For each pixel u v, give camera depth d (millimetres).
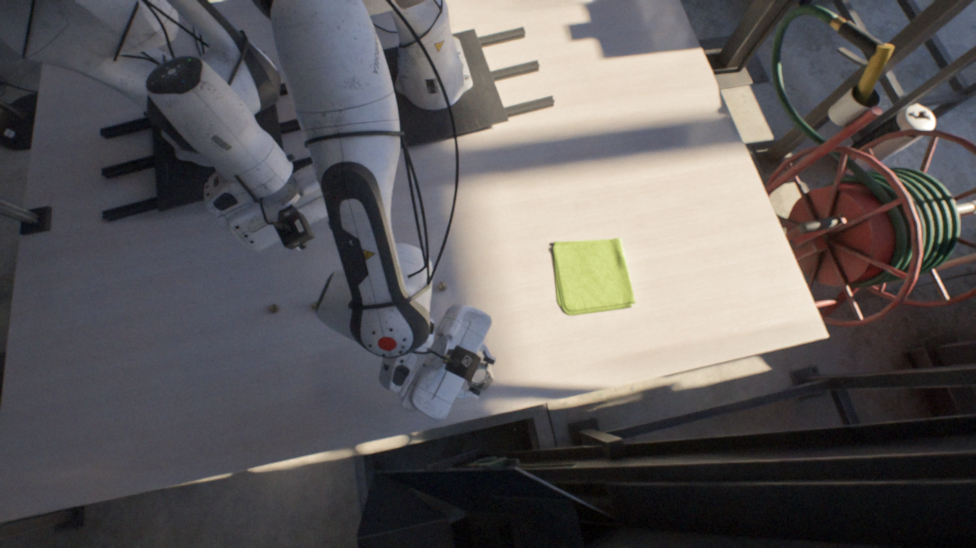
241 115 535
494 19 1120
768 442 967
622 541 859
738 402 1526
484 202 963
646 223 953
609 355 867
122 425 815
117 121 1016
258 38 1093
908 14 2012
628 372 857
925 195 1106
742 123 2063
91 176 971
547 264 922
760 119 2072
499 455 1633
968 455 572
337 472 1588
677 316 892
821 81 2145
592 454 1320
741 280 917
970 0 1167
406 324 509
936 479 589
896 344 1754
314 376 847
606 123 1029
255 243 677
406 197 965
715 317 892
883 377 1343
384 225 457
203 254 919
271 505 1552
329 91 409
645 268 922
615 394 1683
